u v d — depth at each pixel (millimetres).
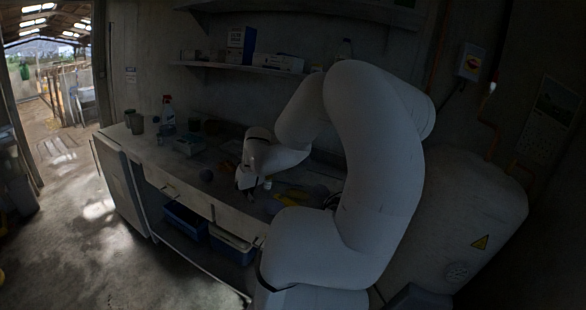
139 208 1282
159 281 1176
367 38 783
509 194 392
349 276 196
